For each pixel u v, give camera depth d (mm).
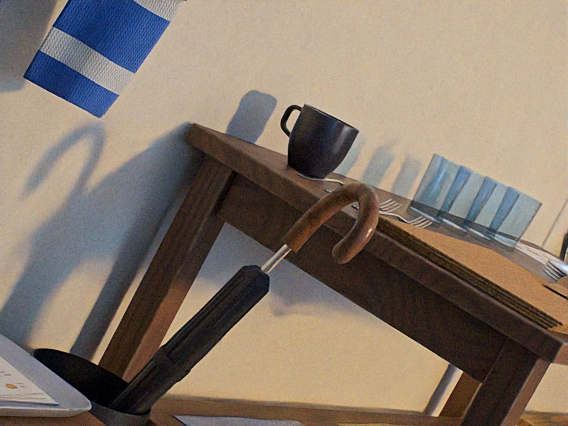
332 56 2223
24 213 1861
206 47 1981
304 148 2068
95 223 1980
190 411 2151
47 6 1717
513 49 2659
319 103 2257
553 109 2908
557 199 3138
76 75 1643
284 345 2533
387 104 2412
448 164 2677
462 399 3082
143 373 1871
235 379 2462
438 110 2553
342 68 2259
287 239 1835
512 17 2598
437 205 2721
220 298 1846
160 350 1866
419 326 1855
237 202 2013
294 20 2104
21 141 1793
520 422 3277
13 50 1709
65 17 1638
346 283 1914
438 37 2435
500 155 2823
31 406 1686
